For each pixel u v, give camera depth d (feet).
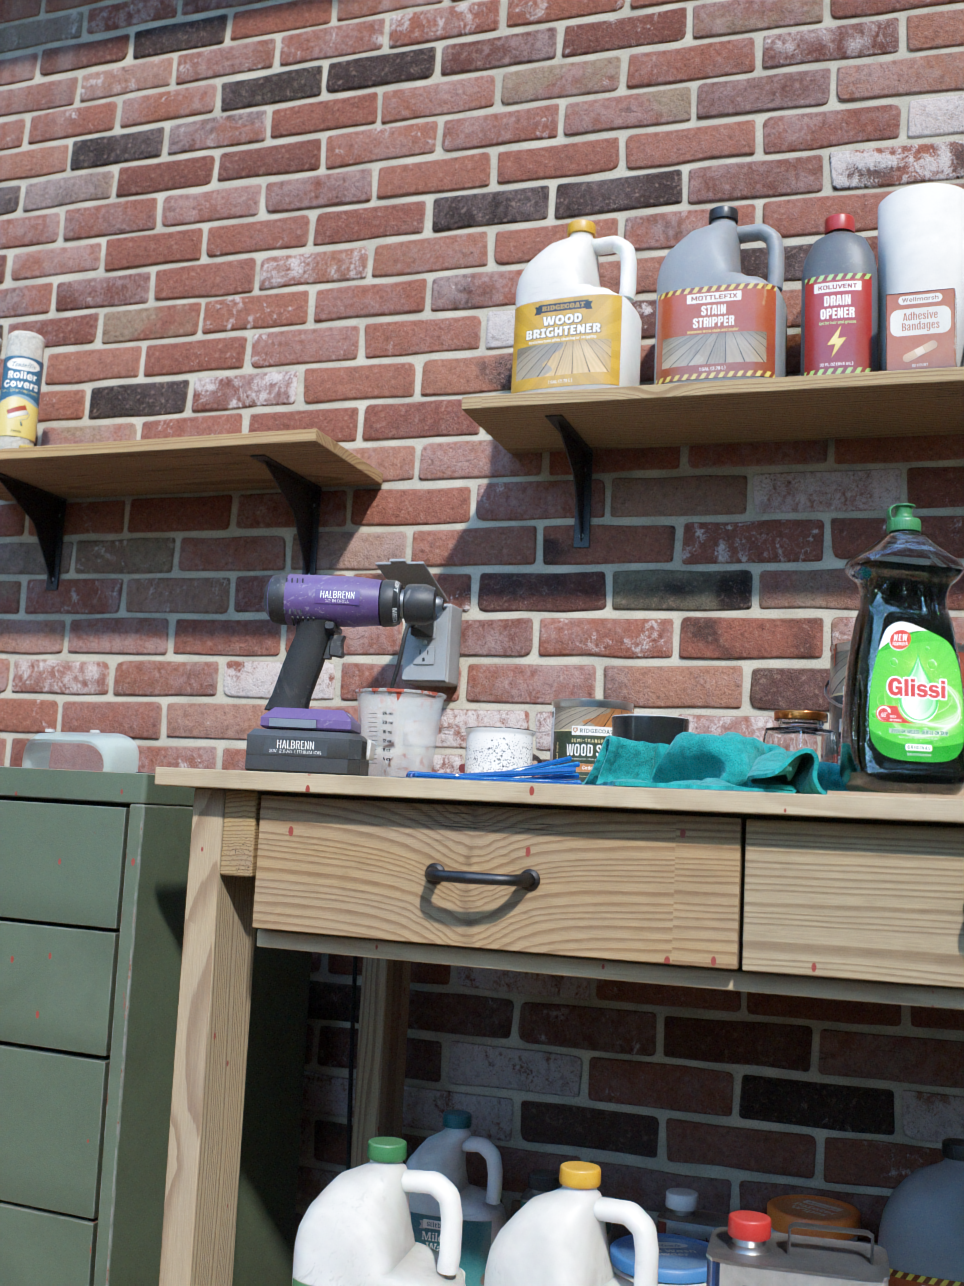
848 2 6.188
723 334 5.610
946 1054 5.361
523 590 6.304
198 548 6.962
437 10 6.971
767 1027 5.621
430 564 6.490
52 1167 4.574
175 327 7.238
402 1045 5.824
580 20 6.683
